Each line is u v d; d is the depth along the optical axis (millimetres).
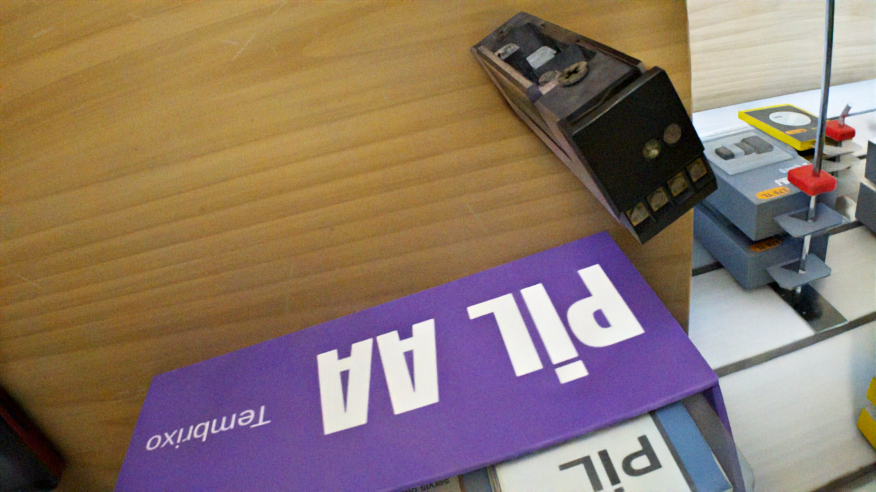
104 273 158
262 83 139
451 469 117
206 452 141
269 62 137
